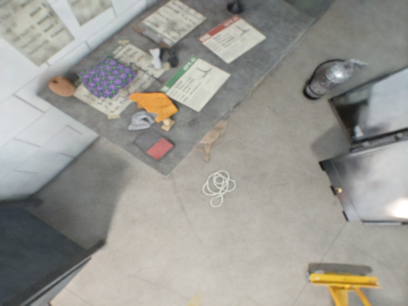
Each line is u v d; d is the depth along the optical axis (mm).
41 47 791
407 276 1612
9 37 687
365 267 1599
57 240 1236
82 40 909
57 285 951
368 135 1605
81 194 1535
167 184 1607
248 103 1830
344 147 1817
